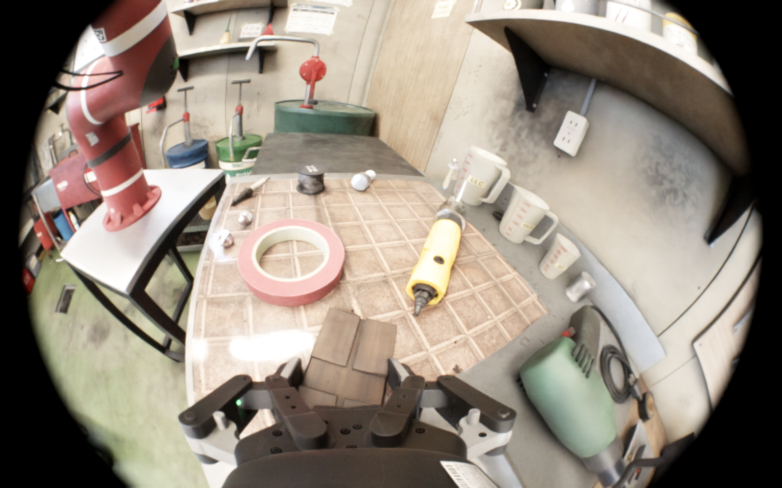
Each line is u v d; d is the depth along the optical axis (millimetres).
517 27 193
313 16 743
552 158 353
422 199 407
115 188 178
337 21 824
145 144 716
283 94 1064
